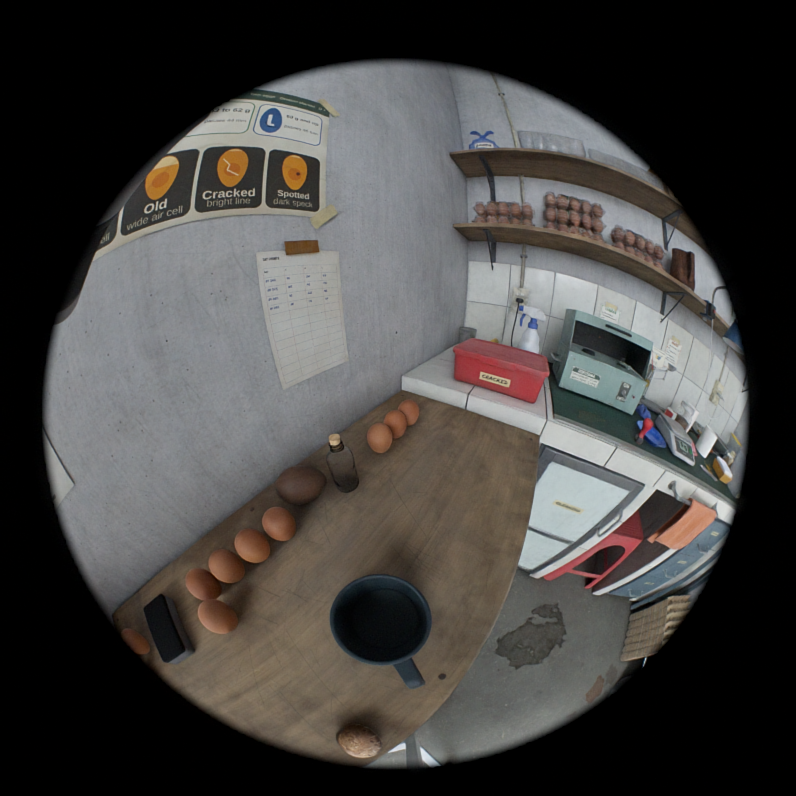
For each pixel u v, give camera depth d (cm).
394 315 45.7
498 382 45.7
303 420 34.1
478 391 47.9
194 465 18.5
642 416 33.9
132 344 8.3
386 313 43.1
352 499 28.3
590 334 46.9
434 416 46.1
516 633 43.4
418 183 31.8
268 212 14.8
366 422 44.7
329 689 6.5
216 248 12.5
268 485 30.7
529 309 50.7
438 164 32.5
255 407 25.5
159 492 13.6
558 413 38.1
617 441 27.8
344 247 27.4
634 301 34.6
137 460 10.7
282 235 18.5
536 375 38.6
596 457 31.5
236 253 15.0
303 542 21.9
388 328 45.6
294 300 24.7
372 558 20.8
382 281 38.2
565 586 54.3
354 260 30.3
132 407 9.8
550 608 47.9
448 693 6.2
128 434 9.5
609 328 33.2
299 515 25.4
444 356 71.2
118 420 8.1
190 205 6.2
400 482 30.9
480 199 52.1
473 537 22.4
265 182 11.4
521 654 33.4
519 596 58.6
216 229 11.0
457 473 32.0
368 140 15.6
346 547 21.9
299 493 24.1
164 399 13.7
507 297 71.9
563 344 49.0
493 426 42.2
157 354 11.6
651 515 32.9
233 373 21.2
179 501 16.4
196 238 9.7
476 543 21.6
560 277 53.0
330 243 25.0
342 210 23.1
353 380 41.9
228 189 8.5
